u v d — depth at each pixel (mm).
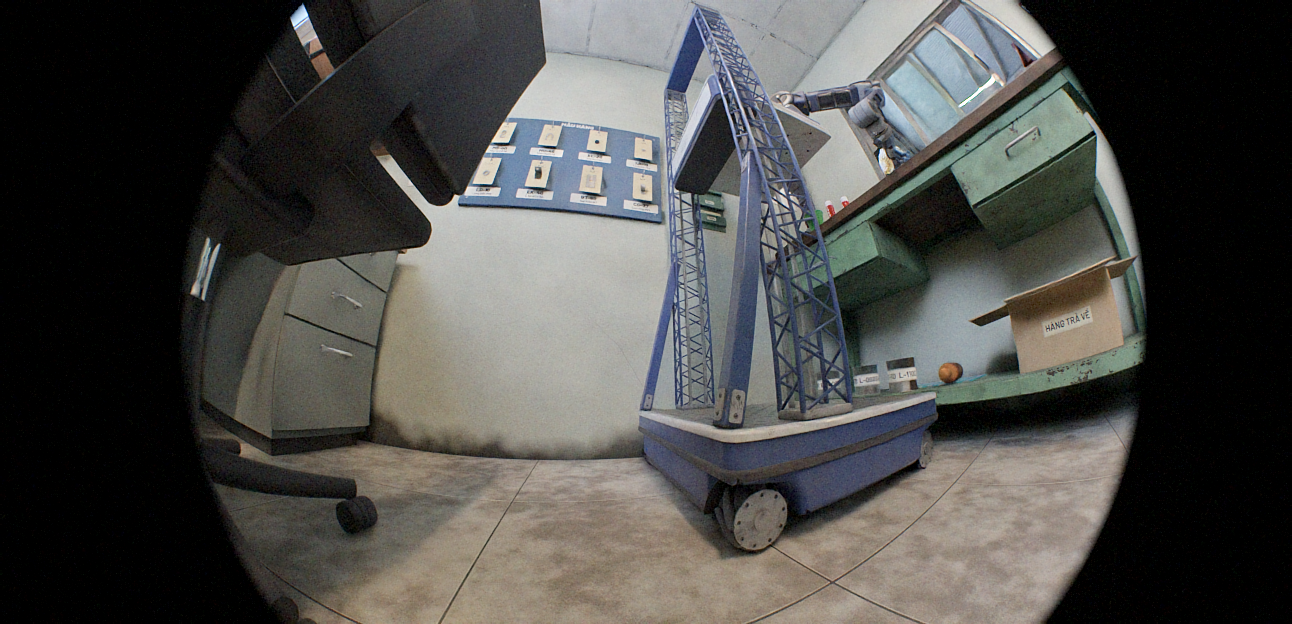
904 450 385
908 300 1036
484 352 851
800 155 867
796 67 1476
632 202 1164
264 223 85
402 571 160
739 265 405
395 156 187
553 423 866
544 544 310
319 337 401
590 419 907
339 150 98
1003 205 357
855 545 251
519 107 1152
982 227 650
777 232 419
